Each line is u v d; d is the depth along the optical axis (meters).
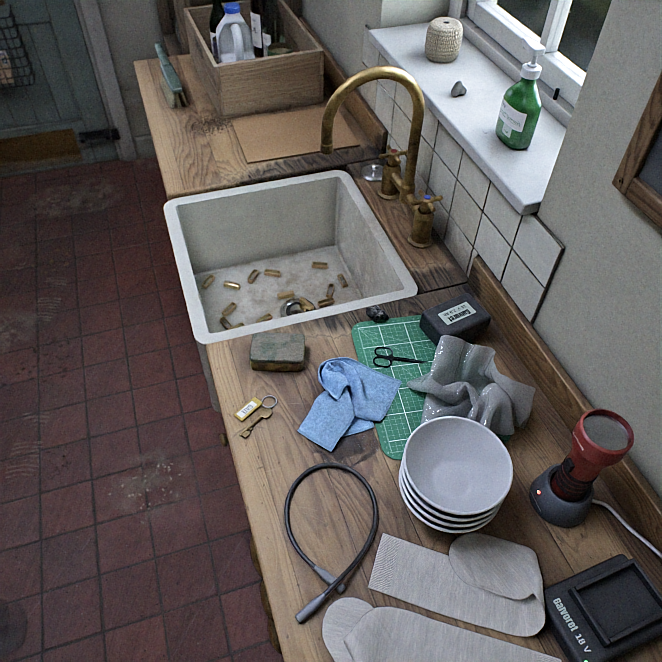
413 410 1.009
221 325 1.450
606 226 0.821
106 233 2.691
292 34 1.770
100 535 1.778
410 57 1.283
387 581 0.822
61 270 2.529
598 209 0.829
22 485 1.879
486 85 1.205
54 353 2.232
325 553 0.850
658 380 0.794
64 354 2.229
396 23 1.389
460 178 1.168
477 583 0.820
